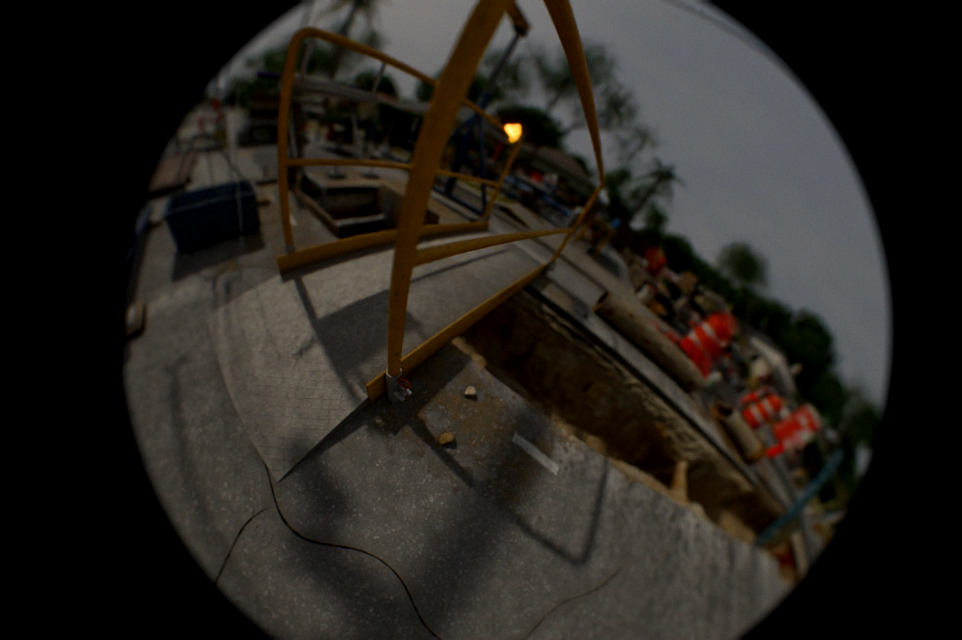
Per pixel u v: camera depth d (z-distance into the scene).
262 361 0.490
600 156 0.821
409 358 0.715
